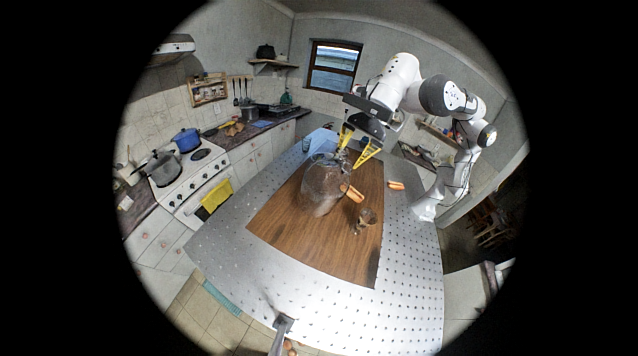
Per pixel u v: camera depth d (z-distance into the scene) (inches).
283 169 30.38
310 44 50.42
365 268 16.56
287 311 10.50
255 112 48.02
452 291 20.13
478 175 39.90
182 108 23.56
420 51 32.55
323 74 109.00
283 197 24.27
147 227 11.19
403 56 7.11
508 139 20.94
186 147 24.60
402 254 18.78
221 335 14.19
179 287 17.53
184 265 21.23
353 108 67.07
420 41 29.14
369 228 22.41
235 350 12.01
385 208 26.94
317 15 35.04
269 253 16.03
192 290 20.98
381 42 37.55
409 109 10.53
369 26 33.61
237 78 37.38
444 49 25.62
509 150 20.68
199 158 27.22
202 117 32.61
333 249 18.46
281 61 47.13
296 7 28.95
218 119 40.06
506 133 21.85
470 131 10.78
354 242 19.88
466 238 57.75
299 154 36.47
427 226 24.43
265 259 15.20
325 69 61.02
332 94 65.83
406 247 19.94
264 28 31.44
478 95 28.75
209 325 14.99
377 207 26.75
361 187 30.77
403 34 30.42
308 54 54.76
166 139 22.03
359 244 19.70
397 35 31.99
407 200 30.35
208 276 10.51
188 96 23.60
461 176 15.71
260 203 22.11
